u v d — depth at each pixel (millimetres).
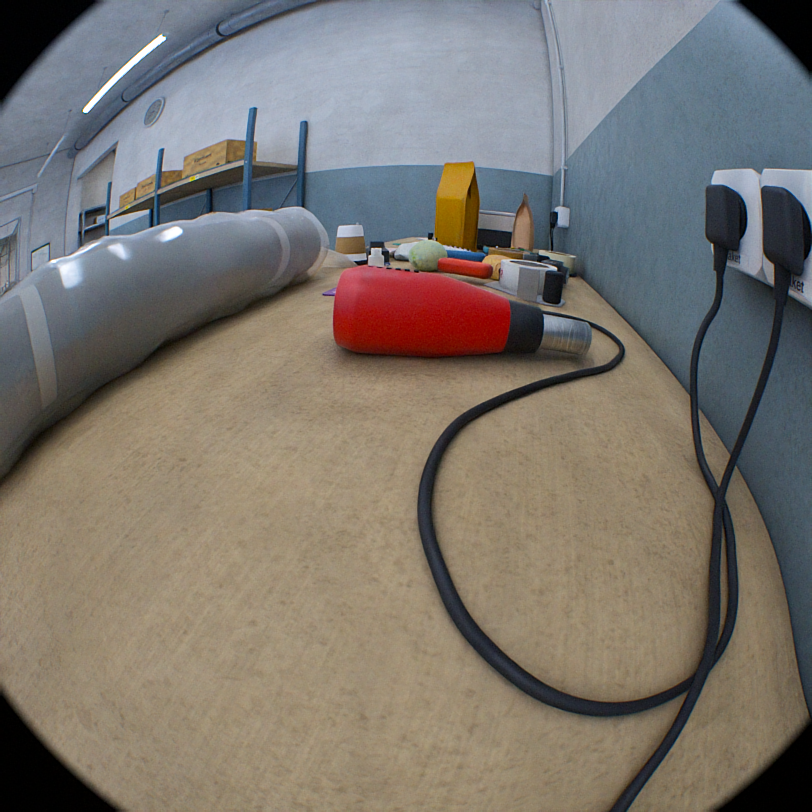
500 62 1403
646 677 82
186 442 209
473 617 122
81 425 210
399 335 316
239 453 205
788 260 84
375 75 1607
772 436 154
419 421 246
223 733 61
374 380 298
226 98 1786
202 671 84
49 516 118
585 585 131
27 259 2105
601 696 81
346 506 174
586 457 213
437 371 318
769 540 123
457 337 320
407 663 103
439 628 117
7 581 50
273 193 2140
